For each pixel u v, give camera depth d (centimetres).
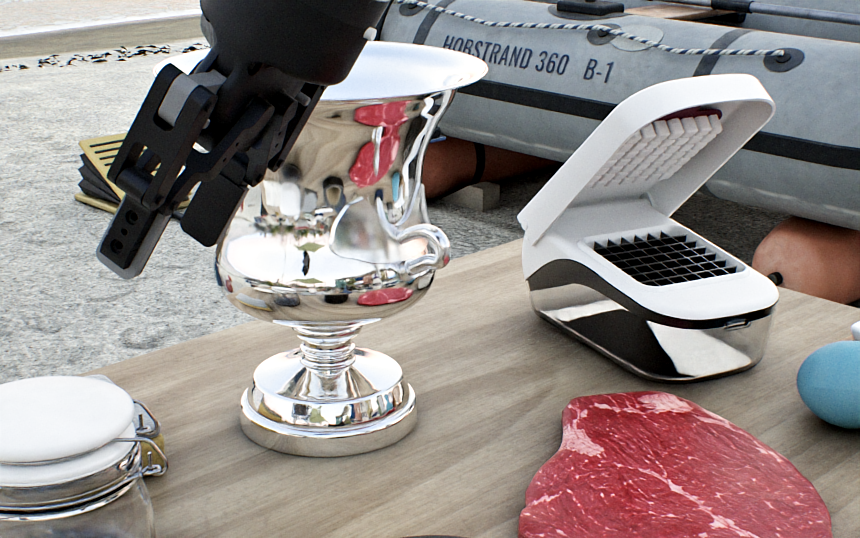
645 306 95.9
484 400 95.7
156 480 83.9
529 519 75.6
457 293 117.2
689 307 95.4
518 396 96.4
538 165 451.2
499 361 102.6
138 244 60.3
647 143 99.7
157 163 60.5
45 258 369.8
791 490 79.6
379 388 88.9
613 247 104.7
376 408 88.1
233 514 79.9
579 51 343.0
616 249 104.9
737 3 425.2
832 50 304.1
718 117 101.8
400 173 83.0
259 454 87.4
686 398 96.2
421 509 80.6
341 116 77.5
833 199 298.8
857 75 293.7
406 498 81.9
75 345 309.2
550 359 103.0
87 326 320.7
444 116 381.3
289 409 87.3
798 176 301.8
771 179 307.9
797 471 82.2
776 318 111.8
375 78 92.8
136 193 57.3
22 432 66.1
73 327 320.1
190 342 105.9
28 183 445.0
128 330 318.4
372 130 79.0
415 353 104.0
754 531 74.6
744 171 312.3
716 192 326.8
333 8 57.2
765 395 96.8
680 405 90.9
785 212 318.0
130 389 97.2
